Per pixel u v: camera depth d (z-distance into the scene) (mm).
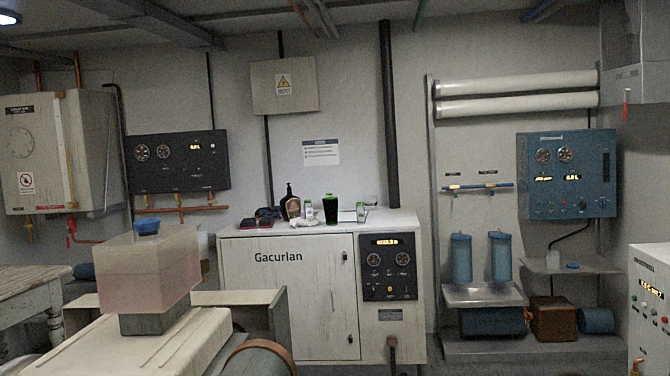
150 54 3063
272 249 2469
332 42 2929
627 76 2088
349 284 2445
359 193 3015
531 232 2925
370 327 2461
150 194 3170
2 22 2105
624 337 2751
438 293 2970
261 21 2670
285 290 1352
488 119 2878
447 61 2867
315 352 2506
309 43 2945
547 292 2955
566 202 2592
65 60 3033
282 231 2455
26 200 2838
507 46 2819
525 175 2657
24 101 2768
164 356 916
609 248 2884
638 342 1833
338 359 2497
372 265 2398
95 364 900
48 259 3309
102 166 2928
